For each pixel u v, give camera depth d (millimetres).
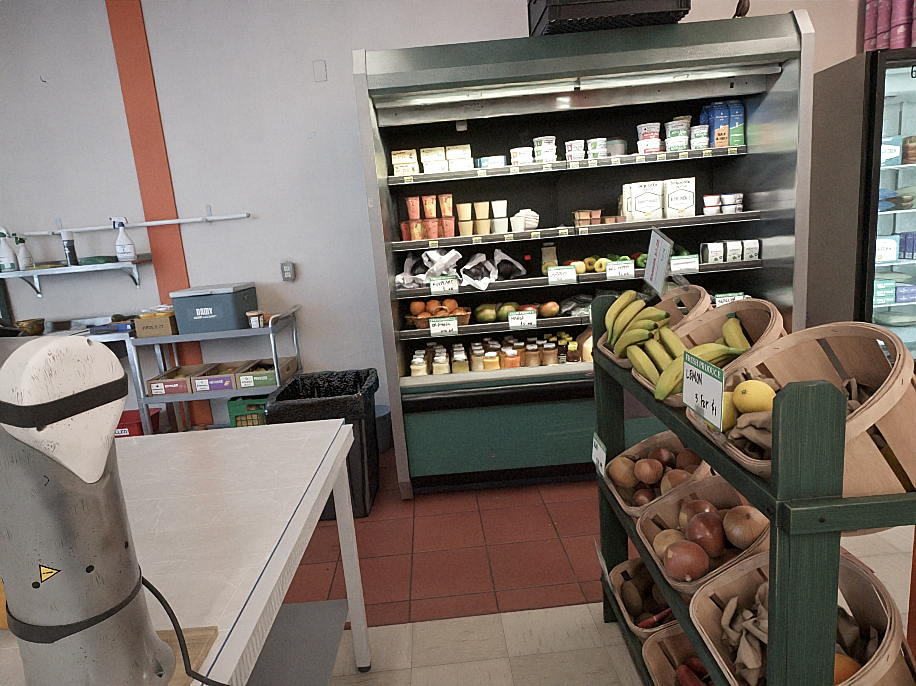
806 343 1011
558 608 1988
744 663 969
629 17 2320
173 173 3542
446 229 2851
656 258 1630
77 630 602
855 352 957
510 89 2549
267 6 3365
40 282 3665
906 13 3059
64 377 566
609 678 1668
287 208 3585
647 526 1445
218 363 3659
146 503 1210
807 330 996
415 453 2774
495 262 2952
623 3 2305
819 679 802
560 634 1863
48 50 3405
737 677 1031
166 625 806
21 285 3669
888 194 2986
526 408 2733
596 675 1683
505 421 2745
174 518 1130
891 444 777
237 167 3537
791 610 782
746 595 1140
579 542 2365
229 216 3508
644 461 1614
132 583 653
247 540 1021
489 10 3374
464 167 2917
